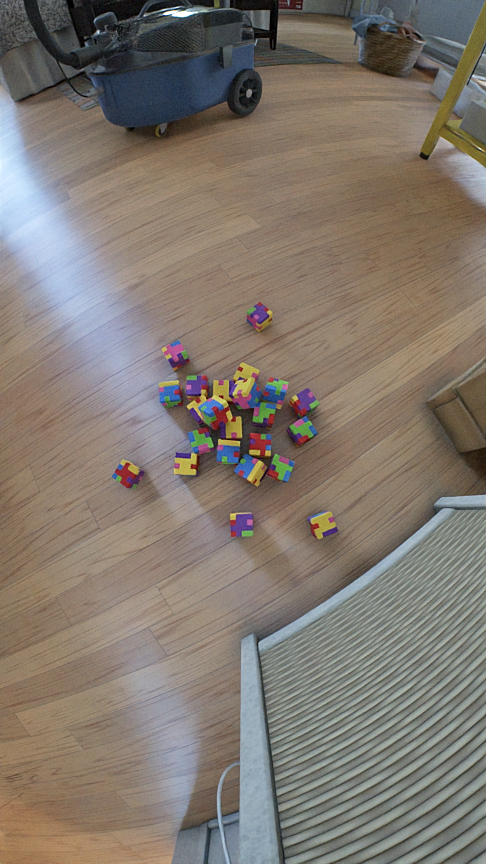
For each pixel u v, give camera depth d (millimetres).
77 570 419
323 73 912
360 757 122
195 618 404
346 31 1437
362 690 185
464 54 328
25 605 401
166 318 521
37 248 583
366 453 462
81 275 553
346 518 438
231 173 634
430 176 661
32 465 459
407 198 622
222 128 708
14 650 378
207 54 462
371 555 424
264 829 89
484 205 640
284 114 742
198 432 438
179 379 492
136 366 499
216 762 336
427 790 77
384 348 506
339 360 500
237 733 353
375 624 265
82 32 681
